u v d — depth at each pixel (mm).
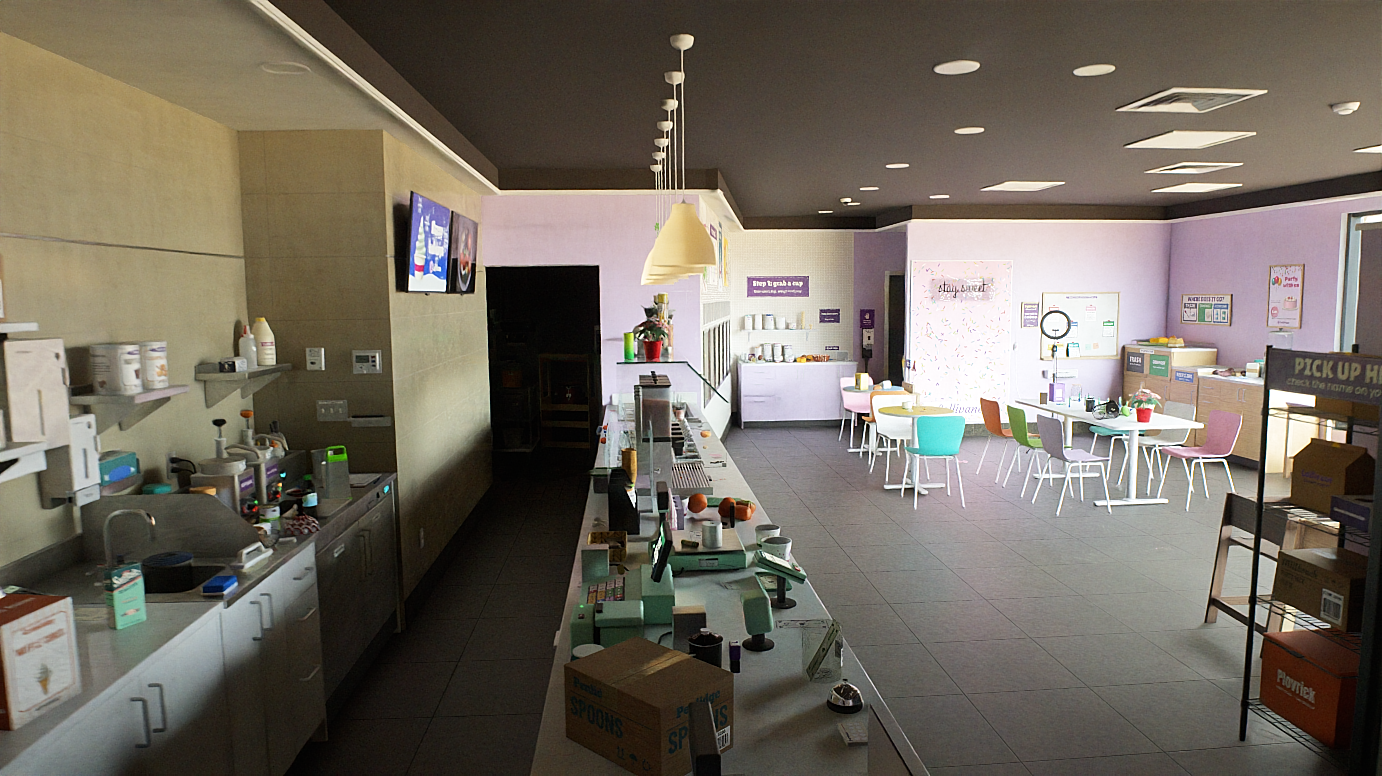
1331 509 3106
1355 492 3128
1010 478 8615
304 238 4561
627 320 7762
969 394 11134
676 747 1724
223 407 4288
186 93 3647
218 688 2661
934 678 4143
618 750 1782
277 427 4516
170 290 3797
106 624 2484
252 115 4120
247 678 2867
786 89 4619
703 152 6641
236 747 2769
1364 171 7700
